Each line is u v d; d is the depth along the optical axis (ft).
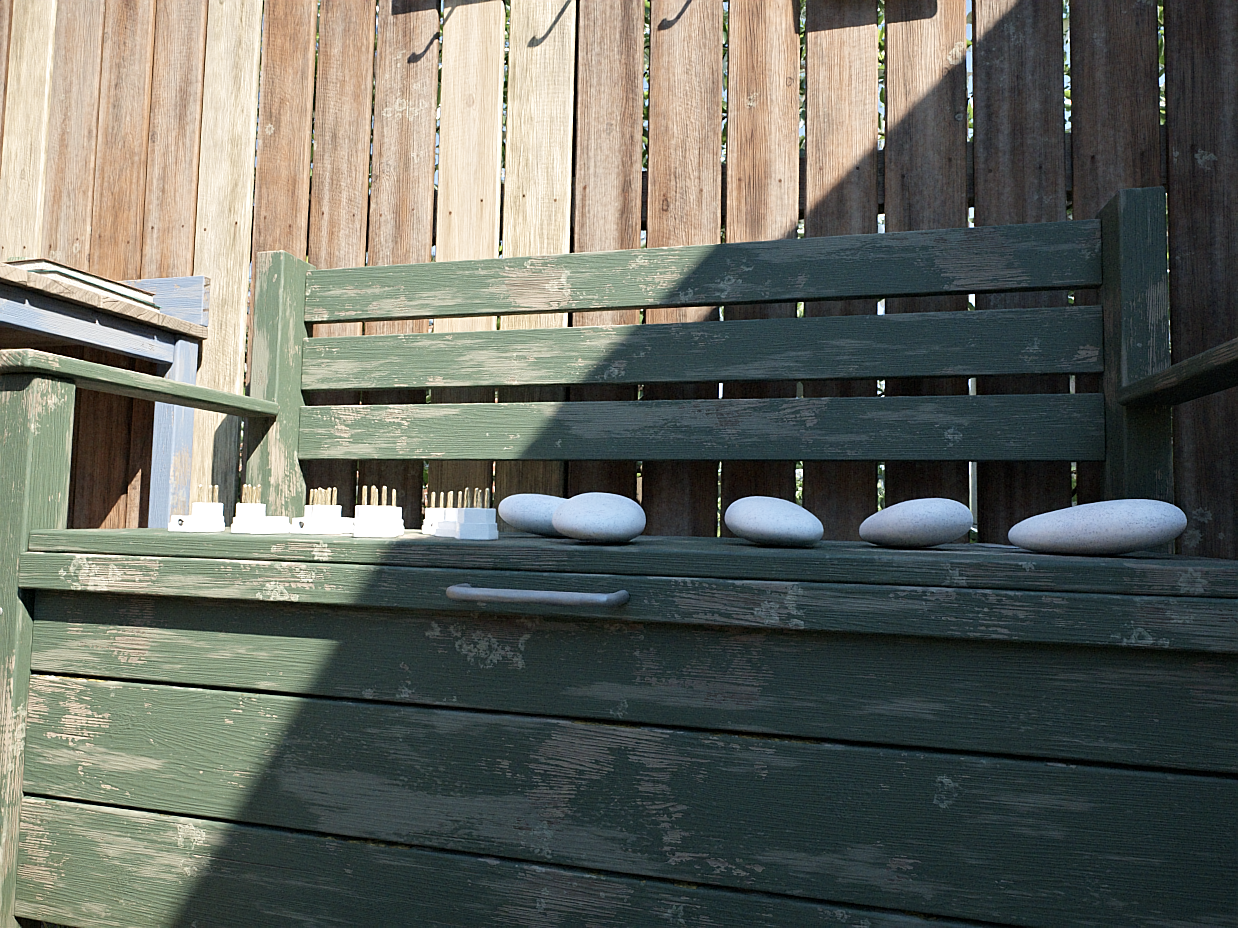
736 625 2.043
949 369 3.320
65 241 4.972
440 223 4.331
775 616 2.018
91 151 4.970
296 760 2.407
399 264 3.999
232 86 4.736
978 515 3.573
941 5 3.756
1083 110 3.569
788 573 2.040
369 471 4.334
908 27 3.787
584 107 4.163
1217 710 1.831
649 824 2.133
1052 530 2.209
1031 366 3.243
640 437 3.627
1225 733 1.824
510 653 2.262
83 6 5.065
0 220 5.116
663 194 4.027
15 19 5.201
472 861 2.249
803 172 3.922
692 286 3.615
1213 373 2.316
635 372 3.654
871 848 1.993
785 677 2.072
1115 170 3.520
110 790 2.566
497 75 4.306
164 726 2.531
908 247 3.393
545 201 4.186
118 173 4.896
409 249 4.365
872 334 3.406
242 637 2.483
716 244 3.602
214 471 4.585
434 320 4.300
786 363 3.487
